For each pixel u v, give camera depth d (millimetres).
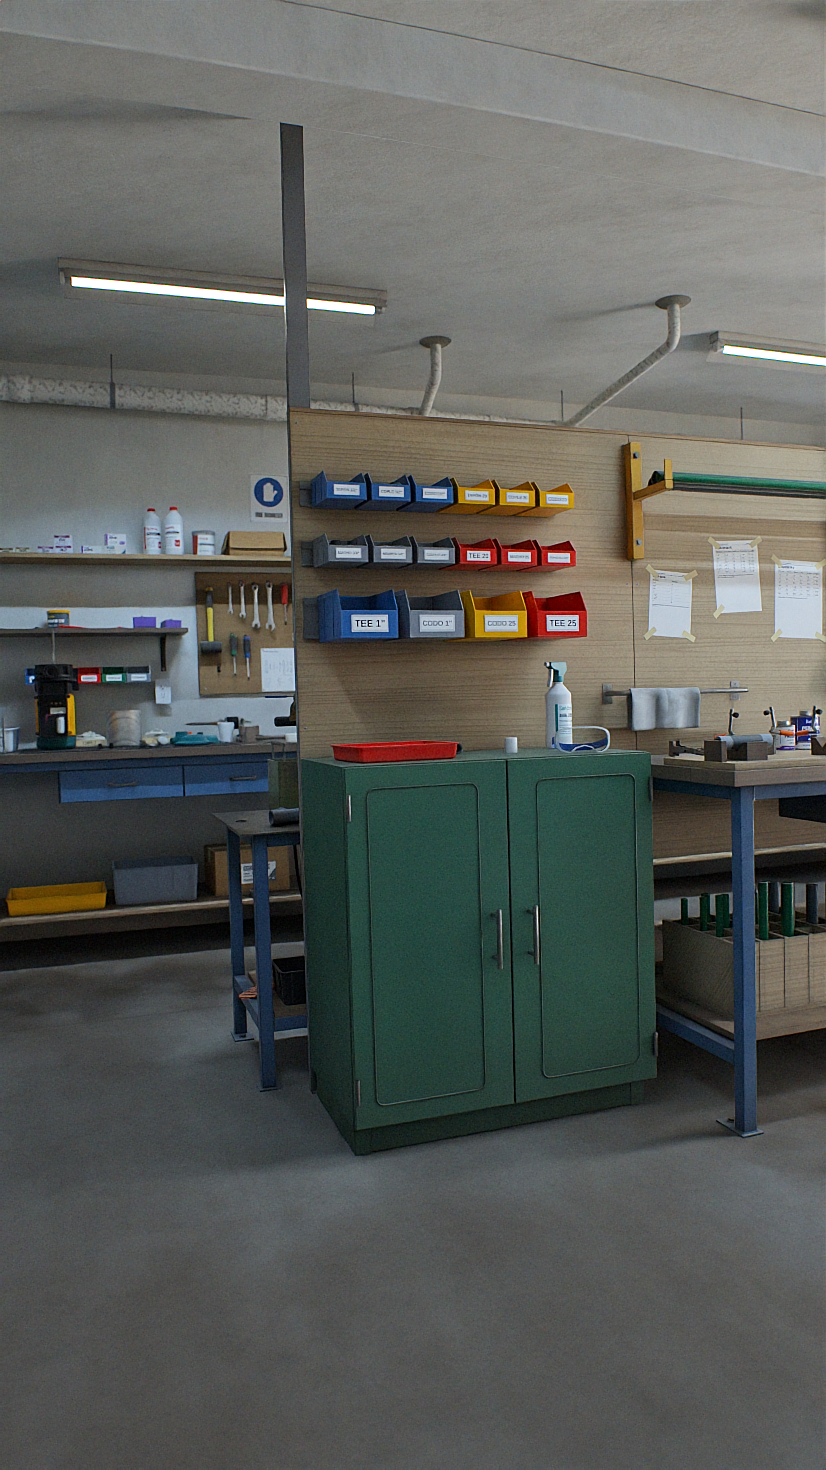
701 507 3070
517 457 2862
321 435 2671
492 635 2573
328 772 2368
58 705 4136
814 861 6083
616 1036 2473
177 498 4795
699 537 3069
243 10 2197
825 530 3229
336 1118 2470
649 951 2500
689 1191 2086
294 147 2642
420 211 3263
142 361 4604
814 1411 1409
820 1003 2625
